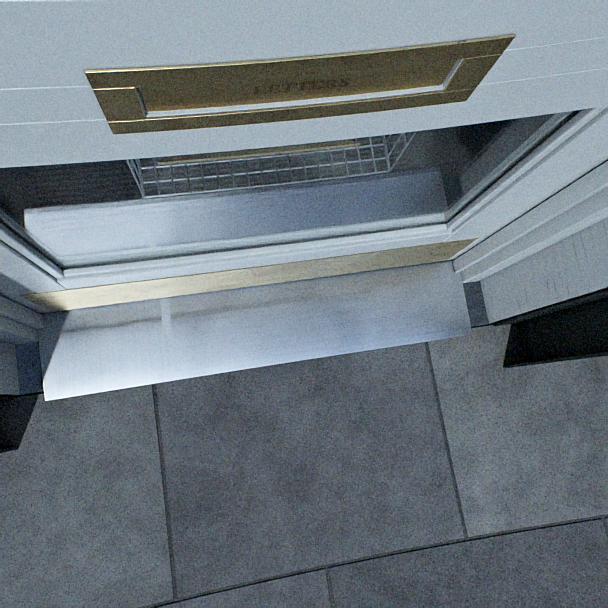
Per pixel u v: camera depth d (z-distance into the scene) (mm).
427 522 1274
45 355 1228
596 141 748
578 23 480
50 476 1202
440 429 1308
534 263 1137
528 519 1300
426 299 1344
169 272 1050
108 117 492
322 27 423
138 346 1252
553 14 461
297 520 1243
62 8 370
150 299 1270
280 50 441
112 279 1039
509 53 503
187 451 1238
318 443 1272
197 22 398
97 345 1243
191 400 1254
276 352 1286
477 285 1368
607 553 1310
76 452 1213
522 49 501
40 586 1172
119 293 1150
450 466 1301
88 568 1185
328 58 456
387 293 1335
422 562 1260
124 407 1237
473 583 1266
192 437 1243
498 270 1259
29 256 860
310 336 1299
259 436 1259
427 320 1336
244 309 1291
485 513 1291
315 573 1232
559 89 587
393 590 1245
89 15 379
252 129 555
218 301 1287
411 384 1316
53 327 1239
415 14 428
